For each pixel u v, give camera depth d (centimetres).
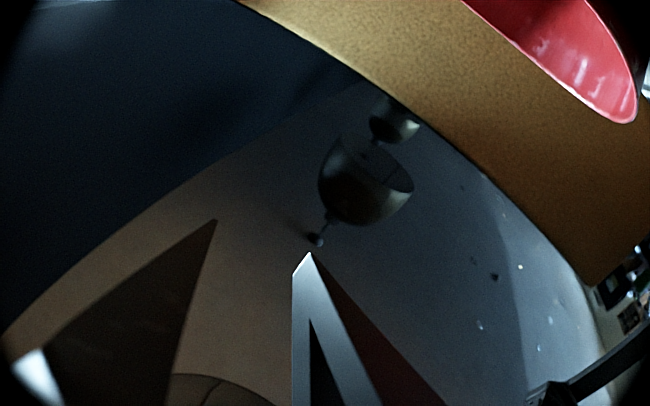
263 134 331.9
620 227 79.5
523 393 255.4
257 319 181.0
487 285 374.8
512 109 79.8
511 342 312.5
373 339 6.9
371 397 5.4
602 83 22.5
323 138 403.1
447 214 457.6
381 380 5.7
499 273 424.7
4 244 70.5
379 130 381.2
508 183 90.9
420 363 221.4
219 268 191.6
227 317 170.9
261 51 189.6
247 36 159.3
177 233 190.7
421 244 350.1
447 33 76.1
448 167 649.4
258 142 315.8
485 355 269.6
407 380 6.0
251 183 265.9
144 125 130.6
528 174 86.8
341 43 87.6
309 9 84.5
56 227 103.0
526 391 260.3
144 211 186.1
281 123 371.5
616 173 73.3
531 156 83.8
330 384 7.4
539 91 74.1
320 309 7.8
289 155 329.9
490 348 282.3
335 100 543.2
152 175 169.3
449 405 202.0
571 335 566.3
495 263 440.9
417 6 74.9
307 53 271.7
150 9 82.1
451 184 575.4
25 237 83.0
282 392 154.3
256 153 300.5
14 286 83.4
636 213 74.5
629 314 676.4
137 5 75.1
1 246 68.9
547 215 90.1
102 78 84.7
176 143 173.4
